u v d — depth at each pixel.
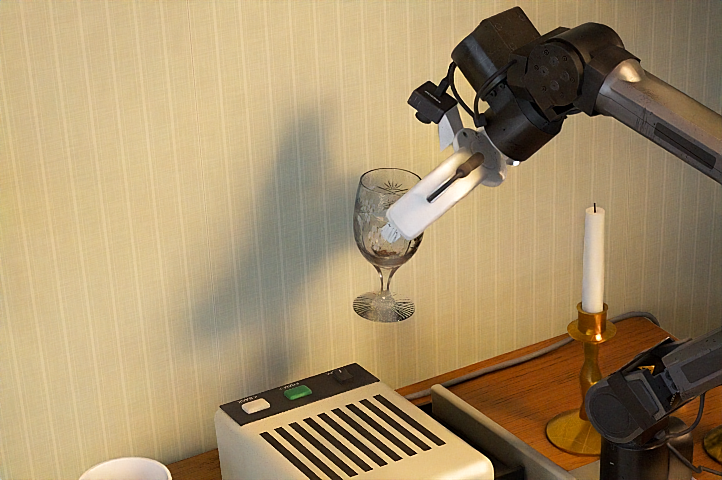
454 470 1.408
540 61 1.403
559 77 1.395
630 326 1.899
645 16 1.805
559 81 1.397
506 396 1.771
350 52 1.631
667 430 1.526
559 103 1.405
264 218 1.654
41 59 1.469
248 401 1.555
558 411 1.739
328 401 1.544
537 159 1.804
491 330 1.865
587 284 1.612
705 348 1.405
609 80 1.374
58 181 1.523
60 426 1.625
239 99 1.587
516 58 1.426
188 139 1.576
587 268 1.604
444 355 1.844
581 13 1.758
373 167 1.697
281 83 1.604
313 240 1.694
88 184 1.540
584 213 1.869
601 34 1.408
